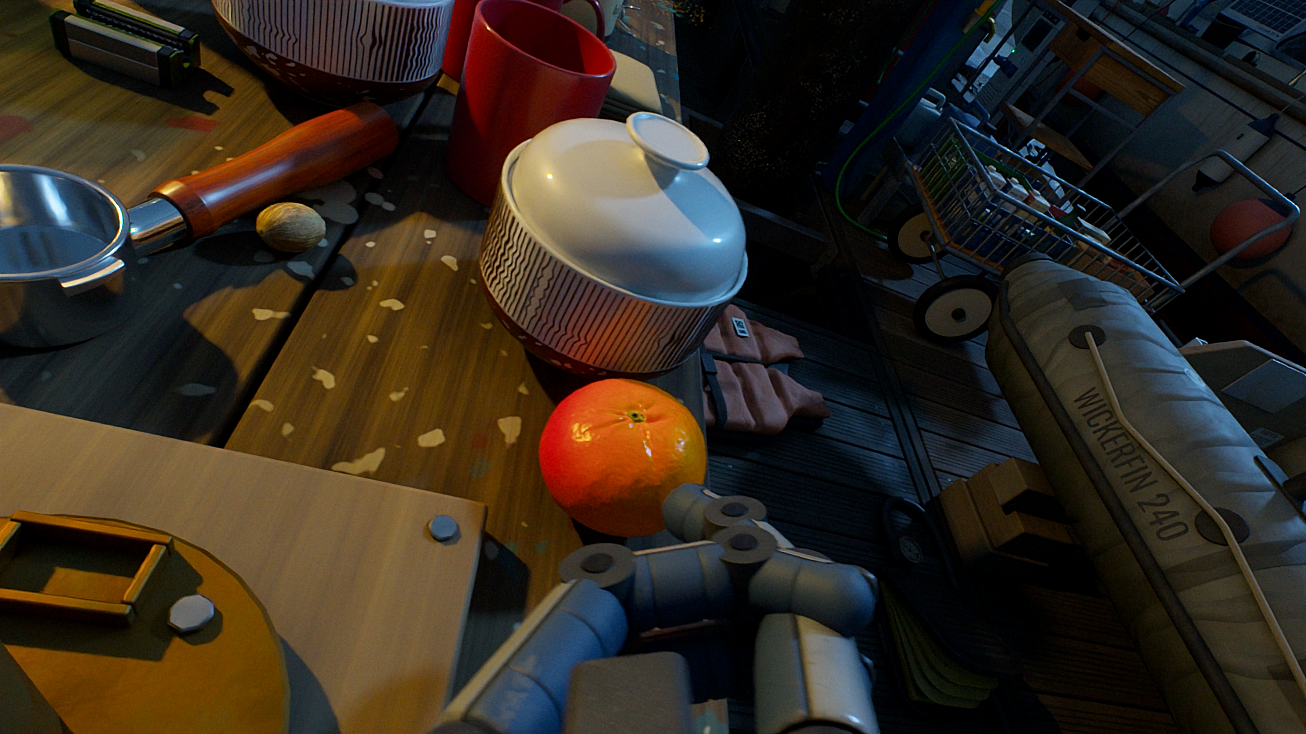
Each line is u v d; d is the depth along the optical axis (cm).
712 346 159.3
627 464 23.8
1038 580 168.5
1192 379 128.1
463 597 21.2
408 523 22.0
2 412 19.0
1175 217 420.0
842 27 214.8
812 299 289.0
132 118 31.1
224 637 16.4
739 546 14.4
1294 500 107.3
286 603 18.9
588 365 28.4
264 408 24.4
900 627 128.9
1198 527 107.0
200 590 16.8
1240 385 155.0
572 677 7.5
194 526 19.2
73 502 18.3
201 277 27.0
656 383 34.8
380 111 35.0
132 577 16.4
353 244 31.9
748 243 279.0
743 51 541.4
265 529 20.0
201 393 23.7
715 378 150.4
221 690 15.7
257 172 29.0
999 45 397.9
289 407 24.9
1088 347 136.5
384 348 28.6
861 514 154.8
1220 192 387.1
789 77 230.1
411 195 36.3
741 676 14.8
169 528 18.9
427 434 26.7
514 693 10.6
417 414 27.1
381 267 31.7
